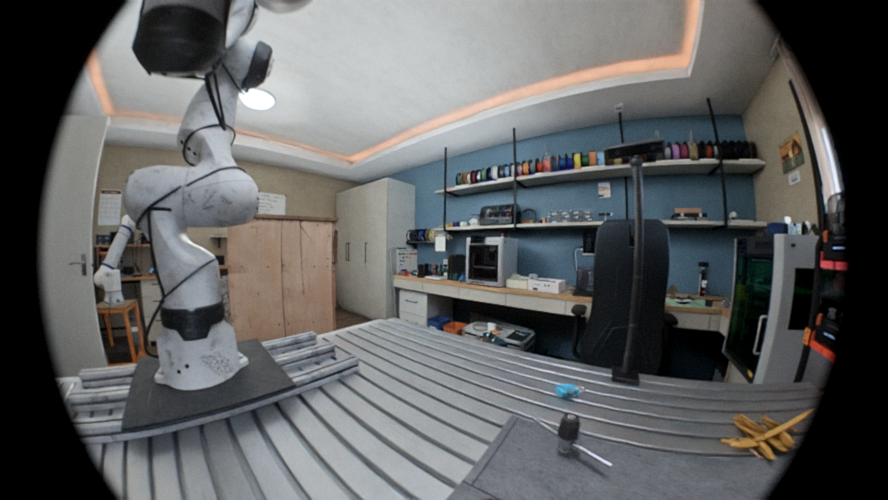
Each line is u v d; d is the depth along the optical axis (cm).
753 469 10.9
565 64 151.0
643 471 20.1
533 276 230.6
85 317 69.5
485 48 144.8
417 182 356.8
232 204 34.2
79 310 65.5
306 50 136.4
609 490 18.9
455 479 23.7
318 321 122.8
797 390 17.3
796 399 15.6
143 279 162.5
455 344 67.2
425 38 136.7
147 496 8.9
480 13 114.0
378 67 165.3
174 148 205.9
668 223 150.9
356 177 409.6
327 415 34.1
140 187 23.2
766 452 11.1
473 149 288.3
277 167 329.2
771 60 48.5
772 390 22.3
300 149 313.4
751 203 120.7
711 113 117.9
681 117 153.1
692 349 154.4
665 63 119.7
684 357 158.3
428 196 343.1
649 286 102.6
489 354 60.5
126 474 9.6
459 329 269.4
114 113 113.4
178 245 28.6
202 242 253.4
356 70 166.7
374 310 339.8
